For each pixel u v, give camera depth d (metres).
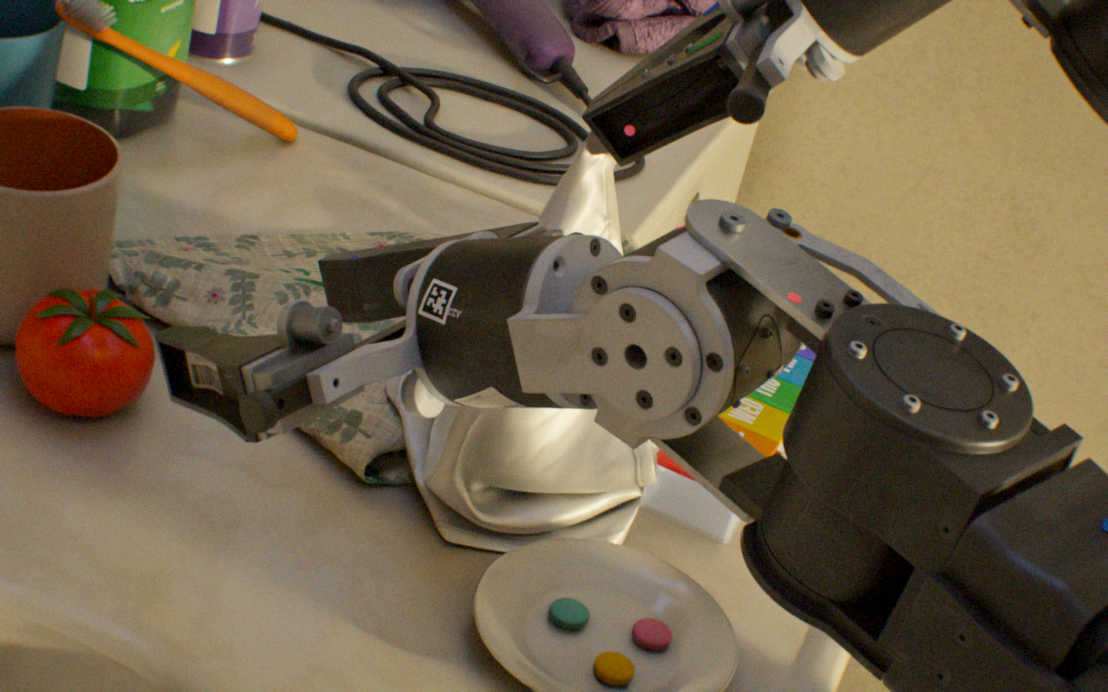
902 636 0.520
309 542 0.760
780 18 0.706
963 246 1.477
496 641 0.719
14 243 0.789
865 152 1.474
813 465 0.543
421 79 1.181
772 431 0.855
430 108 1.147
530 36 1.218
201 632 0.702
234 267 0.888
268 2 1.245
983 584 0.504
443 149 1.110
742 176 1.520
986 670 0.502
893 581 0.554
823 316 0.558
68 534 0.730
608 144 0.756
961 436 0.521
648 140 0.755
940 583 0.508
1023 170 1.434
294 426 0.618
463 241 0.654
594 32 1.291
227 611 0.715
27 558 0.712
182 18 0.995
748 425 0.855
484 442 0.779
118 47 0.923
